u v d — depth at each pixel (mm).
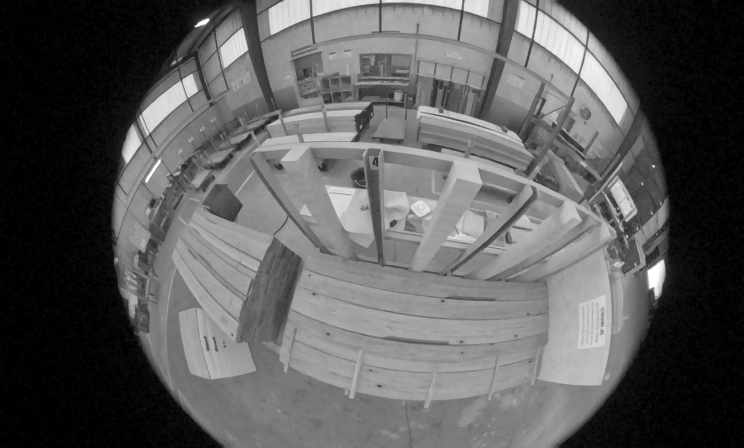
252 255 1069
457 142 2483
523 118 3768
